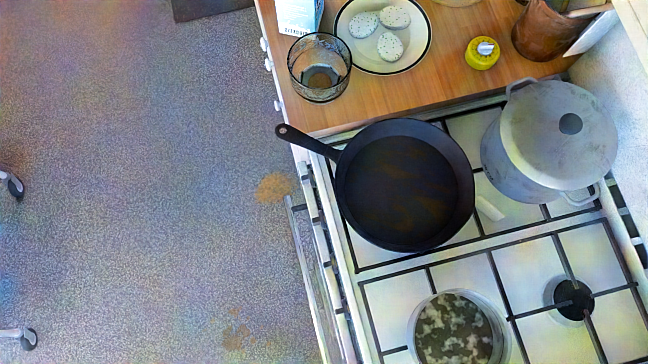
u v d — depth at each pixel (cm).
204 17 200.6
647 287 88.5
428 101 99.3
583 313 86.9
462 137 100.9
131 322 166.9
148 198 179.1
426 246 85.9
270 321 167.3
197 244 174.5
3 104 189.1
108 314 167.5
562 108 81.4
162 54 195.7
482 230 92.1
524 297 92.0
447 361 83.6
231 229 176.1
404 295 92.0
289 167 182.8
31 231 175.4
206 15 200.6
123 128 186.7
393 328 90.3
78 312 167.7
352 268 93.3
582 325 90.6
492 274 93.2
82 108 188.9
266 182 181.1
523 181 82.9
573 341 89.8
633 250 89.8
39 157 183.2
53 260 172.6
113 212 177.5
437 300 86.4
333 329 150.1
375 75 100.9
